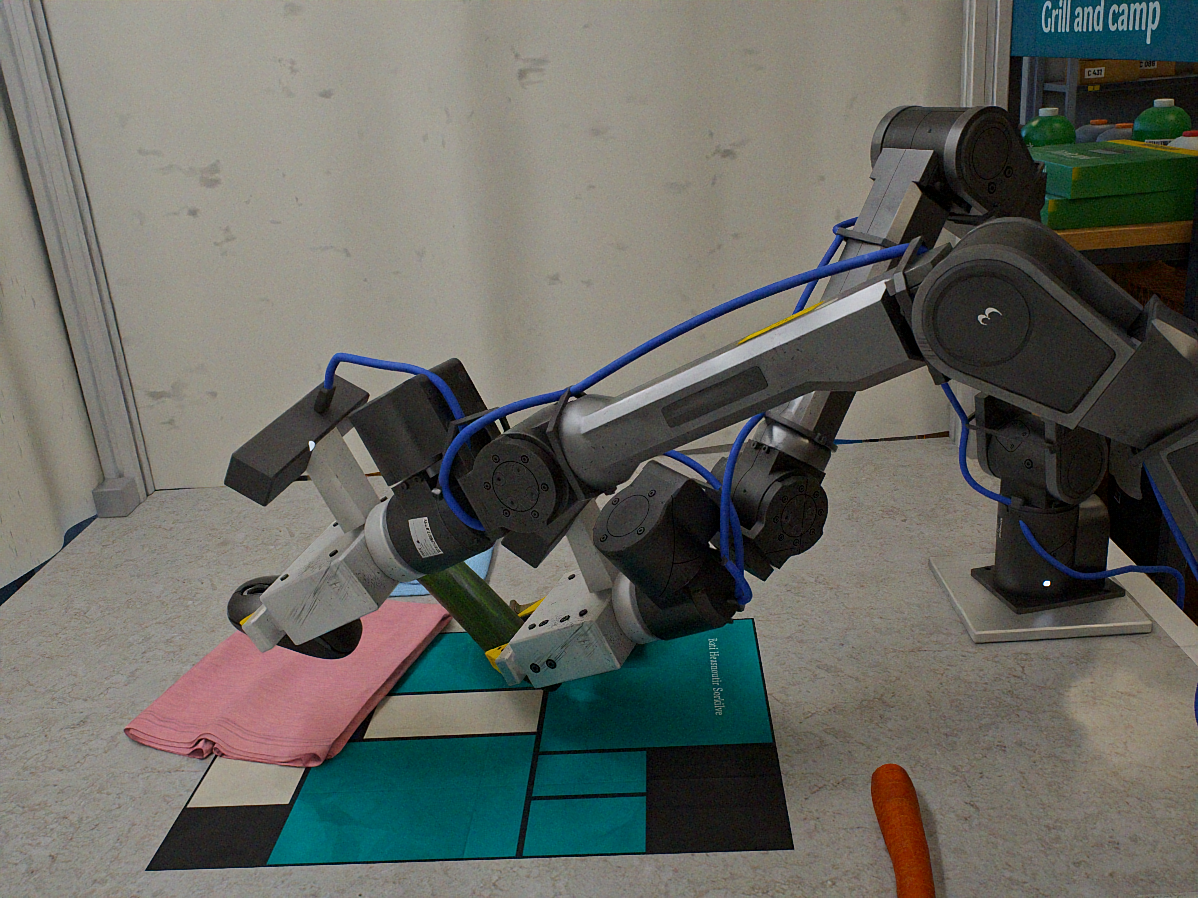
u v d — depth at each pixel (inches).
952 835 27.36
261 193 50.47
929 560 40.55
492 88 48.47
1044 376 18.71
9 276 47.30
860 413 53.42
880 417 53.44
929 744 30.86
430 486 26.74
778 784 29.71
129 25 47.51
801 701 33.31
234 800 30.90
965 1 46.22
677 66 48.12
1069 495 34.87
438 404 26.02
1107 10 79.56
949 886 25.77
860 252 30.11
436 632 38.43
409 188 50.43
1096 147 77.13
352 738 33.30
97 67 48.34
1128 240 69.54
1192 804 27.74
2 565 45.46
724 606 29.90
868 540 43.31
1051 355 18.54
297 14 47.54
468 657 37.25
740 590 29.86
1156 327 18.57
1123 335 18.30
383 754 32.40
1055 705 32.12
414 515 27.02
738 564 29.36
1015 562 36.68
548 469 24.38
